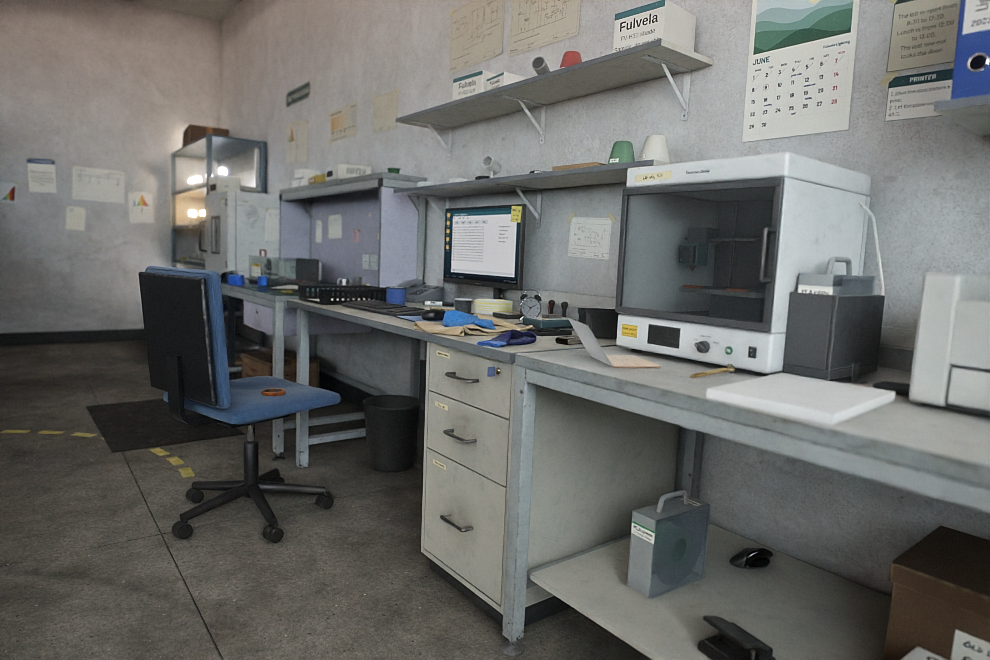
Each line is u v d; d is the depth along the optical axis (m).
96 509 2.246
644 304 1.623
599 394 1.272
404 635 1.597
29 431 3.103
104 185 5.795
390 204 3.074
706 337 1.389
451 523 1.718
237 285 3.339
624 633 1.300
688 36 1.865
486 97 2.398
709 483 1.944
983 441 0.867
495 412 1.600
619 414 1.785
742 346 1.320
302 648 1.523
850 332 1.267
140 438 3.075
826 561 1.662
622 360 1.424
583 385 1.307
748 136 1.795
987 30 1.107
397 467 2.785
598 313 1.821
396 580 1.866
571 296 2.364
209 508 2.128
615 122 2.196
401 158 3.405
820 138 1.638
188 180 6.232
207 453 2.915
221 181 4.730
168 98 6.035
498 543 1.609
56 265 5.640
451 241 2.750
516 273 2.402
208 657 1.469
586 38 2.290
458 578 1.765
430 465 1.864
